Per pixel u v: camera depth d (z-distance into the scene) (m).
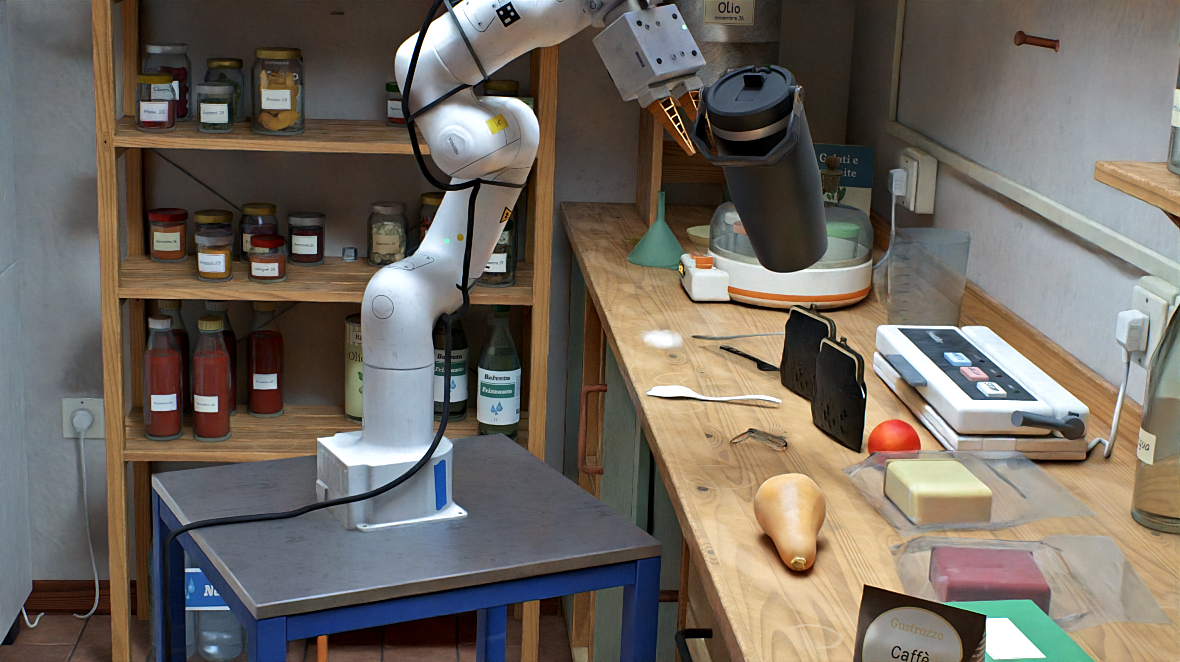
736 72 1.732
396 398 1.904
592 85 3.368
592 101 3.376
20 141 3.298
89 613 3.495
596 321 3.116
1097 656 1.419
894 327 2.223
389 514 1.905
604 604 2.761
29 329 3.390
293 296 3.100
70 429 3.440
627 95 1.719
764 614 1.476
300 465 2.104
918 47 2.935
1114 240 2.045
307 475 2.069
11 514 3.275
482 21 1.767
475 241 1.974
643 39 1.697
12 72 3.265
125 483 3.170
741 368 2.248
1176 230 1.913
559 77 3.358
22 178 3.316
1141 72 2.014
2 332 3.183
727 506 1.735
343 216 3.389
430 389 1.928
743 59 3.076
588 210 3.325
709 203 3.447
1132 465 1.916
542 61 3.033
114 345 3.092
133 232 3.325
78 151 3.313
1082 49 2.197
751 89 1.710
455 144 1.806
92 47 3.267
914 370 2.047
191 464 3.488
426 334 1.902
